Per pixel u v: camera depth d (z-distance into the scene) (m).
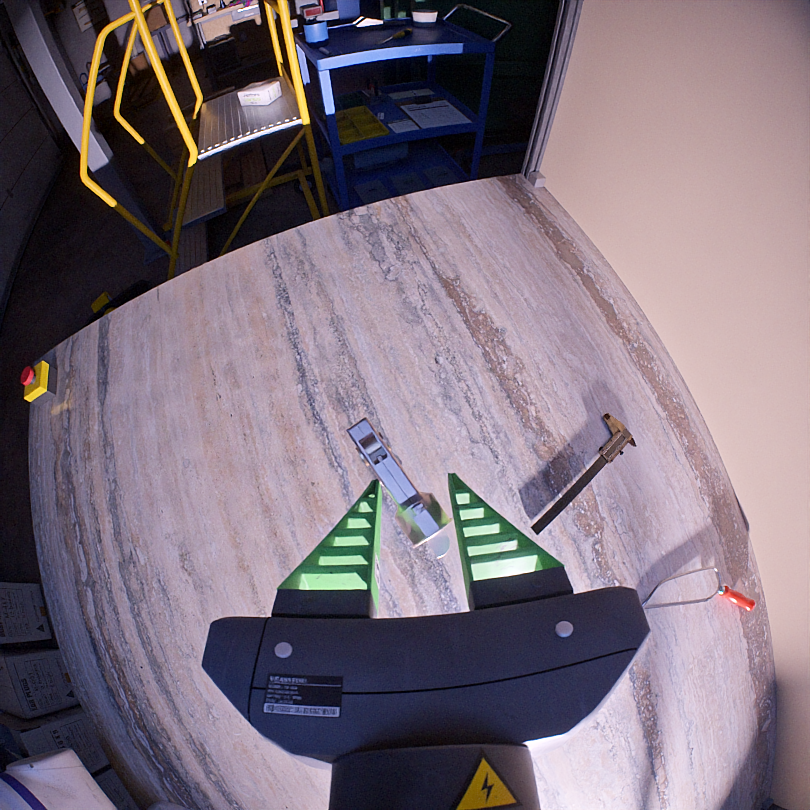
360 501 0.186
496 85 1.595
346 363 0.584
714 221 0.377
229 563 0.478
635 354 0.585
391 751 0.062
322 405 0.560
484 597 0.122
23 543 1.125
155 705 0.382
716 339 0.462
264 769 0.355
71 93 0.690
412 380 0.572
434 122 1.191
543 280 0.639
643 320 0.611
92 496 0.506
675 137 0.363
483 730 0.071
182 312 0.631
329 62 0.782
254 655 0.096
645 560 0.464
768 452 0.399
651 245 0.527
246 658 0.095
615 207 0.568
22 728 0.418
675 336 0.555
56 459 0.529
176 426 0.551
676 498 0.495
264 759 0.363
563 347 0.590
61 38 1.580
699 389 0.533
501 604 0.119
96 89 1.994
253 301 0.632
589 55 0.403
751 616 0.402
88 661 0.395
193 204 1.140
